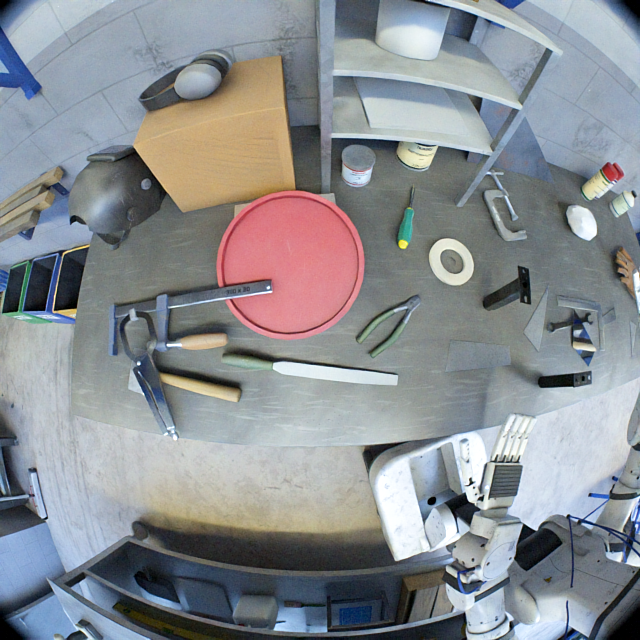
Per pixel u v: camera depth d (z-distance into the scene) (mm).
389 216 645
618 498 213
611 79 235
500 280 605
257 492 1305
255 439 539
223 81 433
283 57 489
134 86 476
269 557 1201
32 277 1212
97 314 607
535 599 176
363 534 1233
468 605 228
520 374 552
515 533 270
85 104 461
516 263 615
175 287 616
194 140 438
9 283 1215
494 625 182
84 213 463
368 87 466
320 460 1345
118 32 288
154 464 1333
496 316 585
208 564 984
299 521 1262
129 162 497
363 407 550
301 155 694
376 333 583
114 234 659
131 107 545
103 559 726
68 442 1340
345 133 443
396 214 646
